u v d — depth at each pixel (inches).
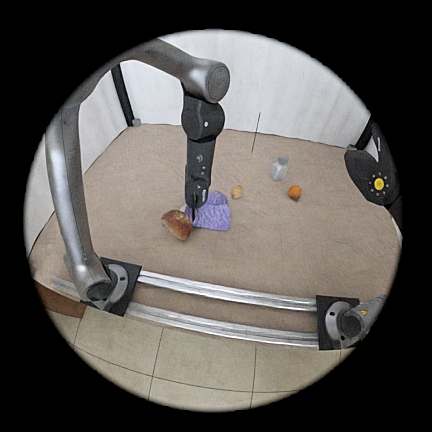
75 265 10.95
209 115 11.67
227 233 21.45
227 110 33.32
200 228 21.82
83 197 8.87
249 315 16.16
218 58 25.52
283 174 26.26
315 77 24.84
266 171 28.46
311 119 31.27
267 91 29.05
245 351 37.05
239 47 23.70
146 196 24.86
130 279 16.57
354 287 17.47
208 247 20.31
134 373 33.42
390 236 21.34
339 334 12.89
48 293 27.25
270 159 30.44
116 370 33.29
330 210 23.88
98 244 20.24
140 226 21.87
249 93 29.83
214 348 37.43
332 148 33.79
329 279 18.12
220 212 21.47
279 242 20.82
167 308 16.42
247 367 35.06
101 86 26.71
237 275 18.45
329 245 20.60
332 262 19.29
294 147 33.11
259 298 16.18
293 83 26.82
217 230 21.49
